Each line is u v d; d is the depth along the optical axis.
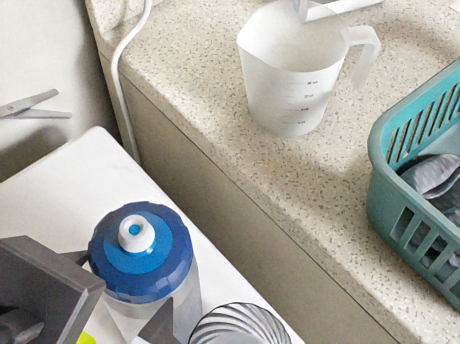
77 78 0.690
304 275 0.551
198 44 0.618
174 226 0.346
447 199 0.484
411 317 0.445
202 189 0.651
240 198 0.568
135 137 0.737
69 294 0.194
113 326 0.486
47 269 0.197
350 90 0.583
